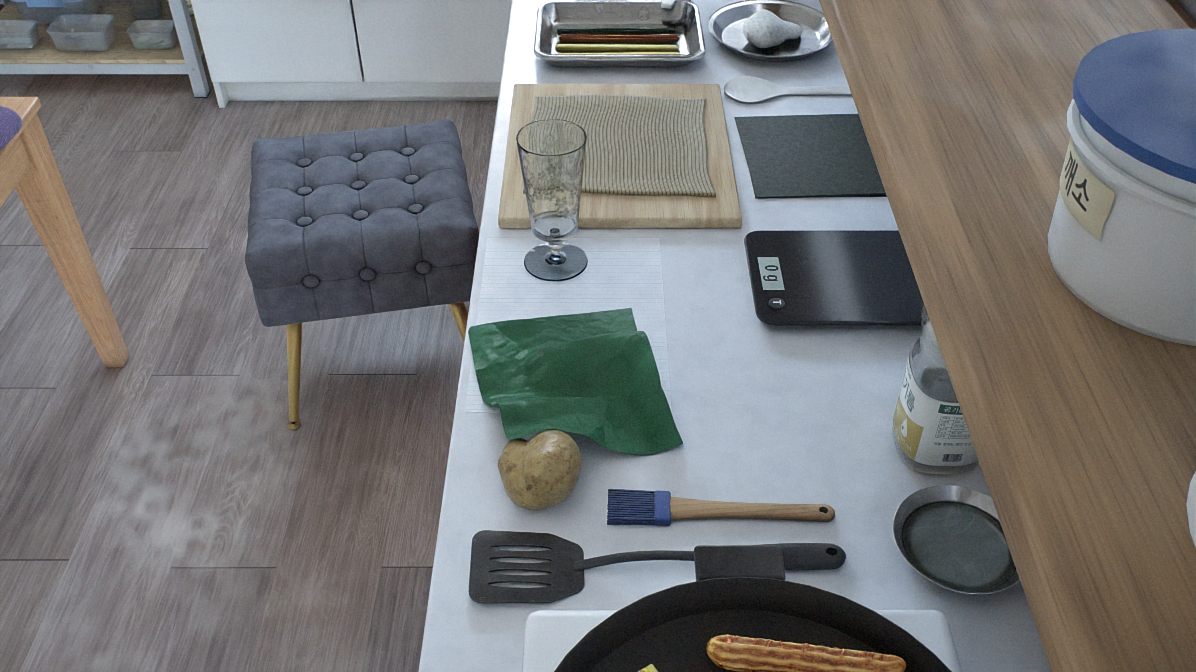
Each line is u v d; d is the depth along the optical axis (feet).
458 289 6.690
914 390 3.296
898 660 2.615
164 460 6.975
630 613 2.707
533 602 3.058
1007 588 3.033
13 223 8.902
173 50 10.326
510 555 3.168
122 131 9.979
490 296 4.094
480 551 3.169
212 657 5.910
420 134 7.216
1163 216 1.480
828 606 2.745
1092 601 1.260
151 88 10.576
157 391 7.445
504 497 3.366
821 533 3.265
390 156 7.025
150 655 5.918
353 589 6.242
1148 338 1.603
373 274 6.510
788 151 4.839
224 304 8.139
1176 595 1.266
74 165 9.551
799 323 3.904
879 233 4.301
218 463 6.957
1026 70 2.216
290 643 5.976
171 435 7.139
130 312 8.067
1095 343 1.594
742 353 3.862
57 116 10.175
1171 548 1.317
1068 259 1.662
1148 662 1.200
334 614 6.116
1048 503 1.368
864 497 3.370
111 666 5.868
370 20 9.664
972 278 1.707
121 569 6.341
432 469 6.924
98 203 9.118
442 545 3.228
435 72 10.001
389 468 6.930
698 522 3.295
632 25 5.784
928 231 1.800
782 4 5.850
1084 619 1.241
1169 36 1.674
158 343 7.811
